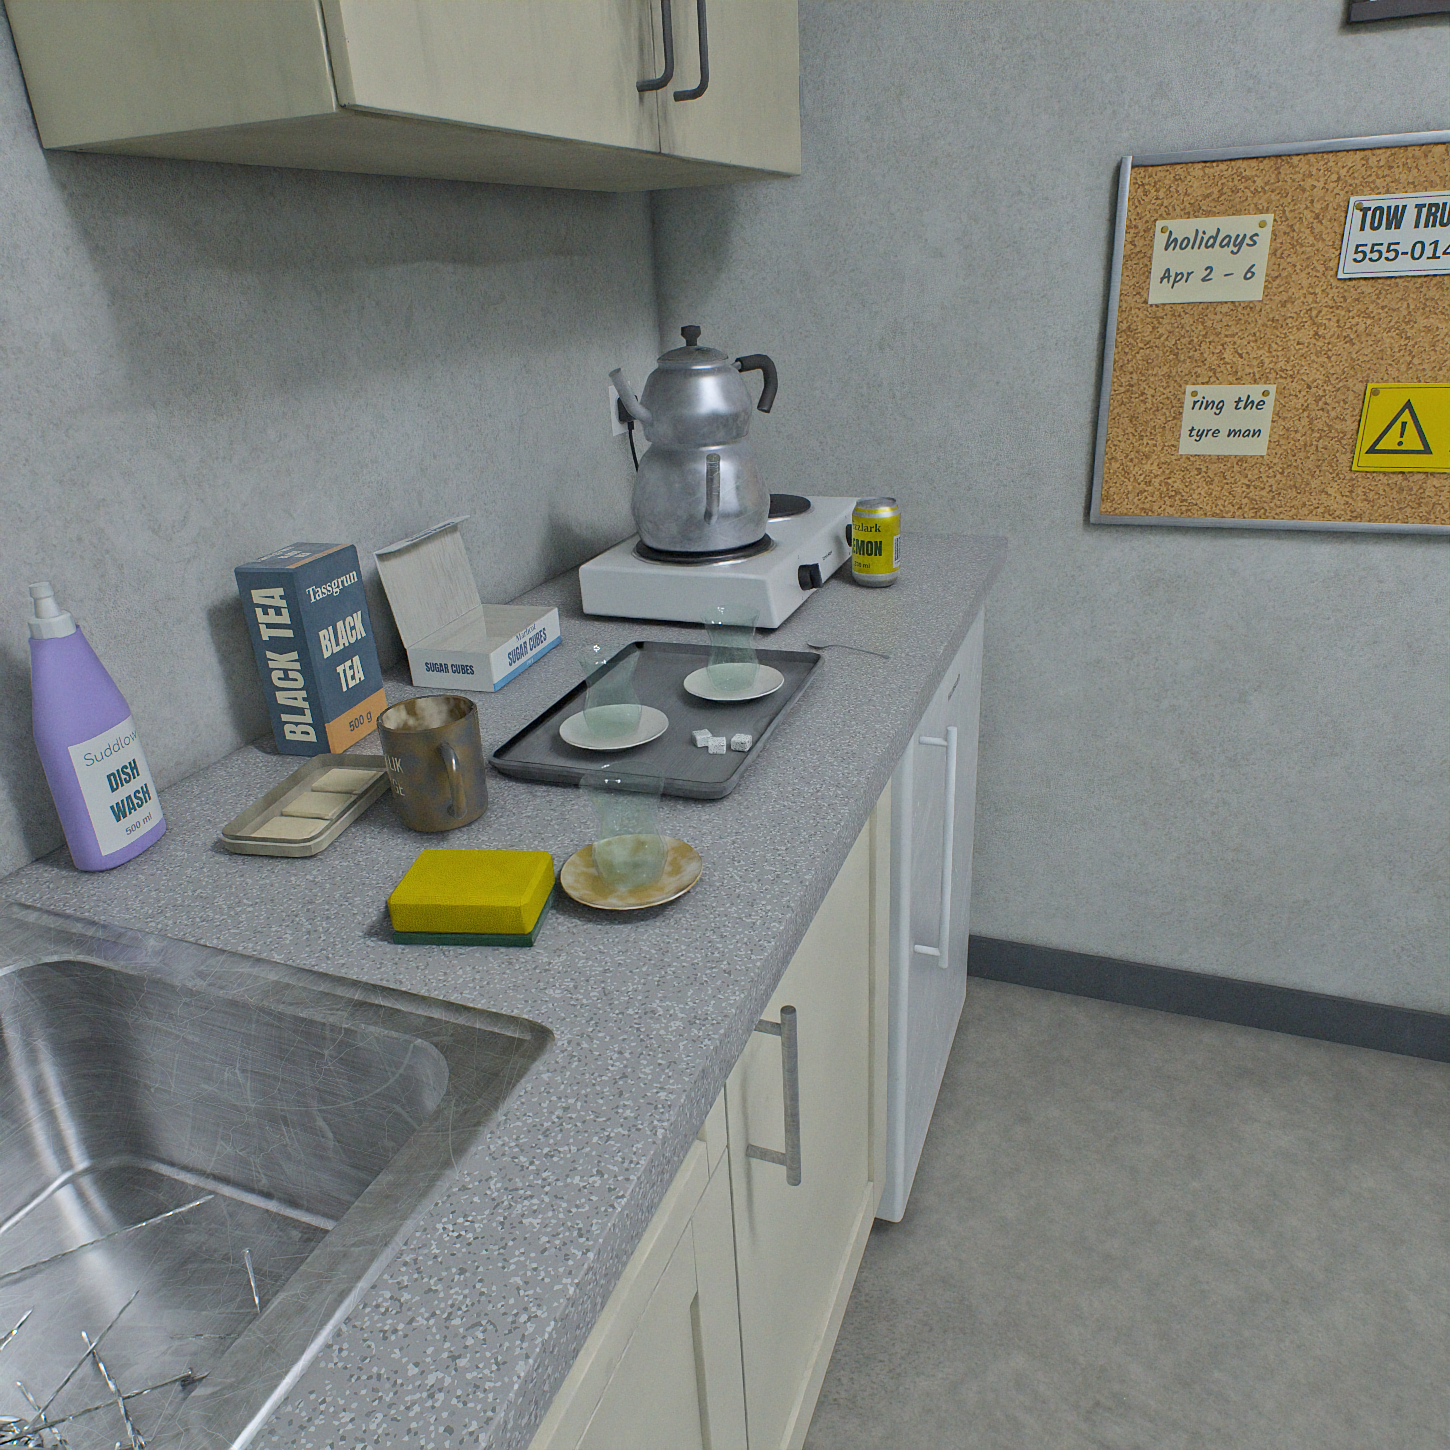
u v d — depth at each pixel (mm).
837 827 864
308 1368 457
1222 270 1511
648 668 1215
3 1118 744
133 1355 653
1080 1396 1347
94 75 785
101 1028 764
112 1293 694
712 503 1272
